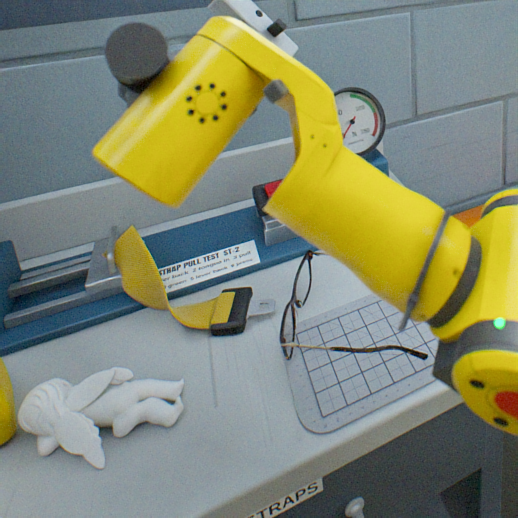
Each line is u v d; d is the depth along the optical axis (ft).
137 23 0.922
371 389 1.534
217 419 1.465
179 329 1.793
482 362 0.827
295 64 1.040
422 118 3.081
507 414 0.869
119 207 2.313
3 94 2.063
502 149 3.456
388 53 2.849
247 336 1.754
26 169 2.169
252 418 1.465
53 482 1.311
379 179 1.038
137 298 1.848
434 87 3.056
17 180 2.163
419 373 1.581
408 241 0.968
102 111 2.251
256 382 1.579
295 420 1.455
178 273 2.020
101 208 2.277
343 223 0.963
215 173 2.482
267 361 1.652
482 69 3.192
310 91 1.024
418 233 0.980
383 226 0.974
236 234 2.258
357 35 2.733
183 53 1.020
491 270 0.971
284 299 1.917
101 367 1.649
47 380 1.608
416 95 3.013
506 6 3.156
